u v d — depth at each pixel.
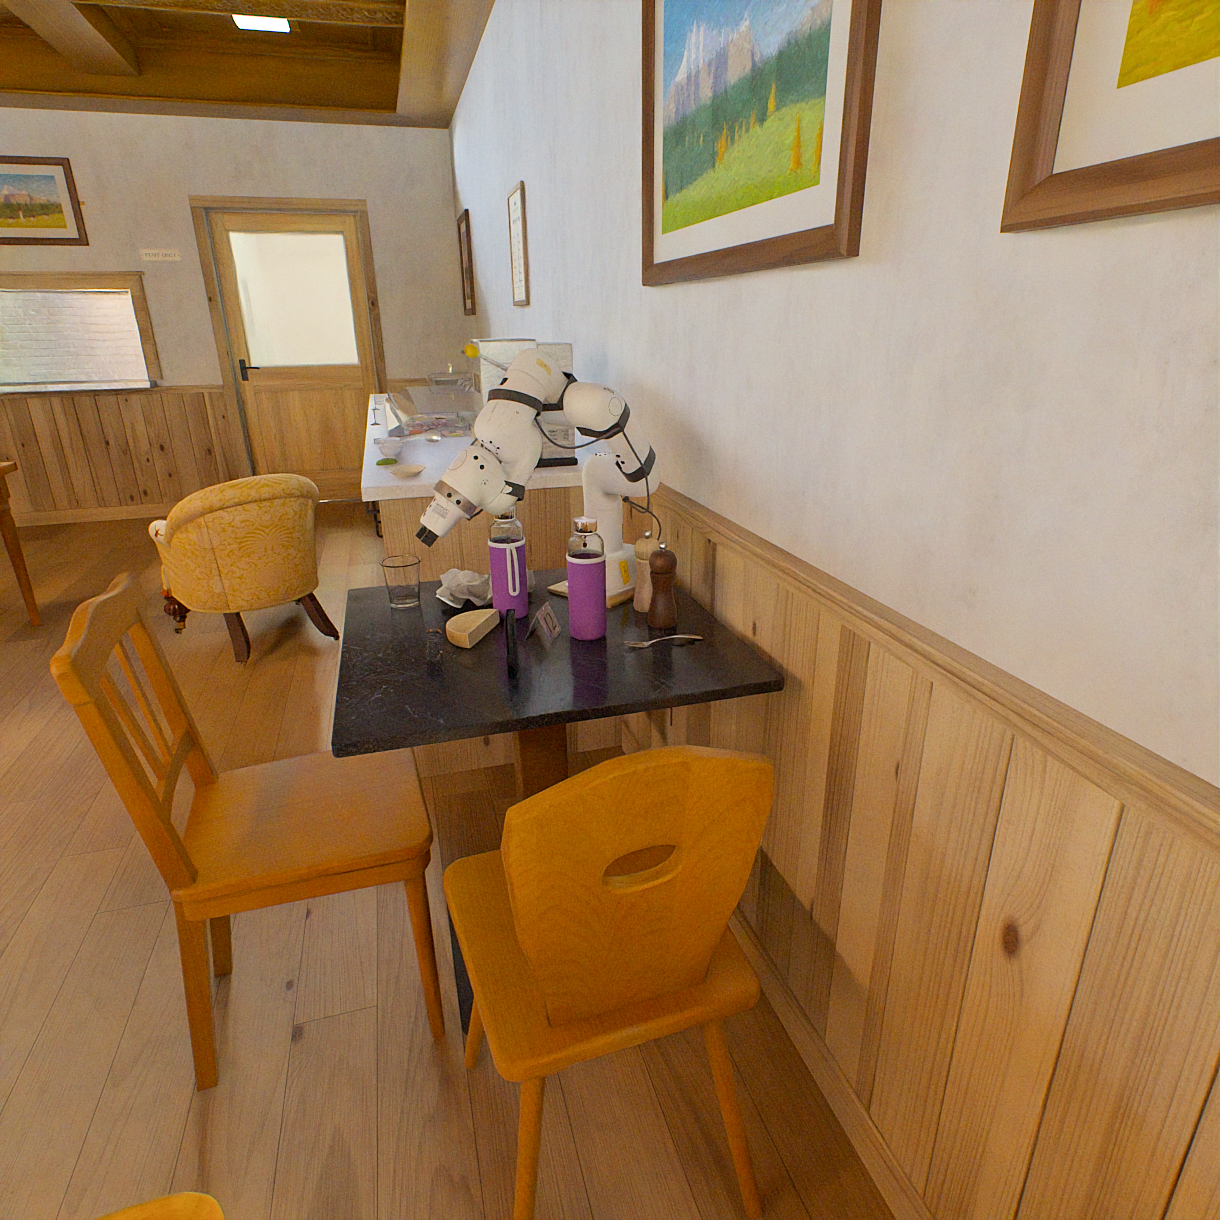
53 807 2.211
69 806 2.214
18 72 4.398
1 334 5.144
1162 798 0.646
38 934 1.746
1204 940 0.648
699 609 1.530
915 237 0.916
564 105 2.359
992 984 0.907
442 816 2.141
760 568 1.362
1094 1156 0.789
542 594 1.629
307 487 3.096
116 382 5.143
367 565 4.399
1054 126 0.702
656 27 1.576
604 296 2.174
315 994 1.577
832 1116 1.320
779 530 1.325
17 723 2.688
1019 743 0.824
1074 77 0.682
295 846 1.313
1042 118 0.705
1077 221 0.684
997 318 0.809
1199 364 0.615
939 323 0.893
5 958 1.681
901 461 0.987
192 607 3.155
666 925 0.939
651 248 1.732
